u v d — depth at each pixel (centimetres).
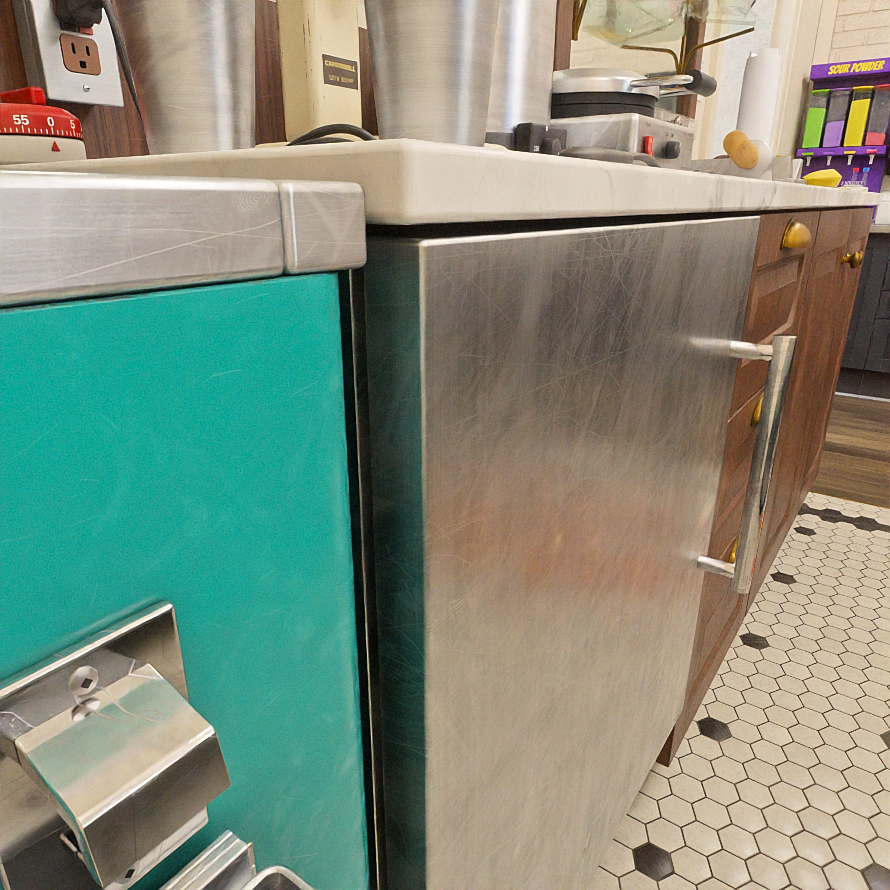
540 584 42.1
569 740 53.6
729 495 94.6
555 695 48.7
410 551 31.1
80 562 18.0
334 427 25.1
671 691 83.4
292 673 25.9
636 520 56.2
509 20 71.6
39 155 46.8
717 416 72.8
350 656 29.0
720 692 129.7
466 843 41.0
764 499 73.3
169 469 19.6
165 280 18.3
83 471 17.5
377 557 32.6
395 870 39.6
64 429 16.9
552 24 76.3
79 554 17.9
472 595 35.0
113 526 18.5
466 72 38.8
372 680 35.8
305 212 21.8
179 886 21.7
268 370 21.9
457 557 32.9
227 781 18.6
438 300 27.3
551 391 37.7
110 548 18.6
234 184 19.5
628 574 57.5
